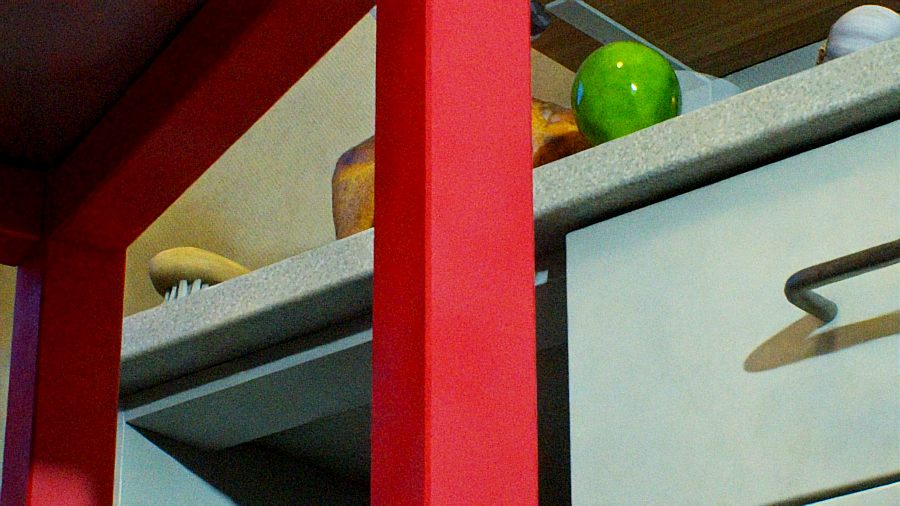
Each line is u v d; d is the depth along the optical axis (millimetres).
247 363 1443
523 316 755
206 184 2302
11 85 1028
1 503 1061
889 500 1117
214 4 955
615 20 1868
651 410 1219
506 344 749
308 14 908
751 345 1193
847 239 1176
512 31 793
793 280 1137
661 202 1256
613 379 1240
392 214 774
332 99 2228
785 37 1892
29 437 1045
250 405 1473
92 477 1049
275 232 2222
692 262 1231
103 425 1060
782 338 1182
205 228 2284
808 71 1199
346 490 1632
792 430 1162
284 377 1434
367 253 1352
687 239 1238
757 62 1927
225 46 936
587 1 1843
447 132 767
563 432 1561
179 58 978
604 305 1259
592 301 1265
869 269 1116
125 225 1066
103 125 1045
